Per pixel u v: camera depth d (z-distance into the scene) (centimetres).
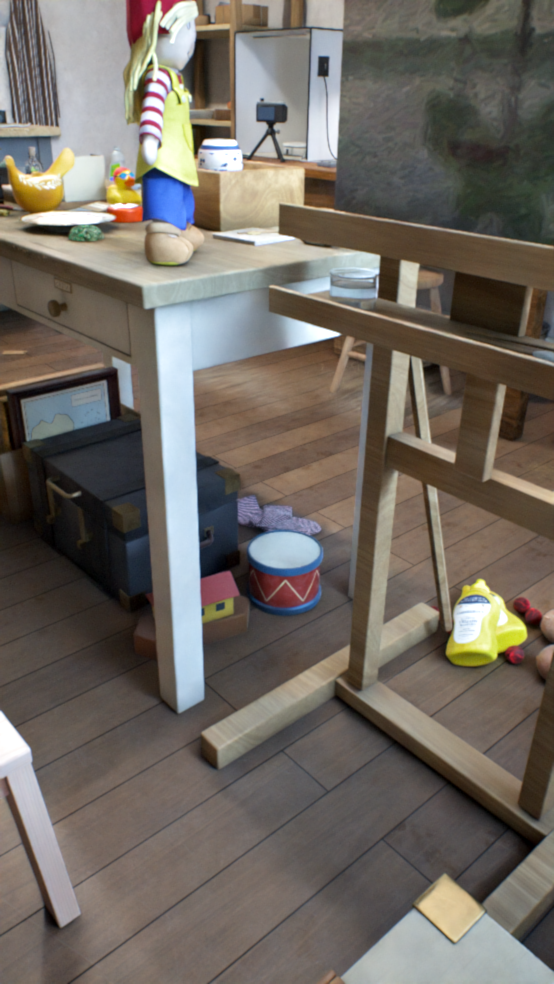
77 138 381.3
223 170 142.0
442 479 108.6
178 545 122.9
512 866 112.1
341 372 284.0
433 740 127.8
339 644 156.6
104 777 125.3
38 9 344.7
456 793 123.7
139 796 122.1
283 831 116.8
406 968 55.4
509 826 118.3
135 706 139.9
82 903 105.9
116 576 165.3
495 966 55.7
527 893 103.0
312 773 126.8
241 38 318.1
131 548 158.6
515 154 81.1
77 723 135.9
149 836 115.6
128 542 157.8
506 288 88.0
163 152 102.5
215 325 113.0
